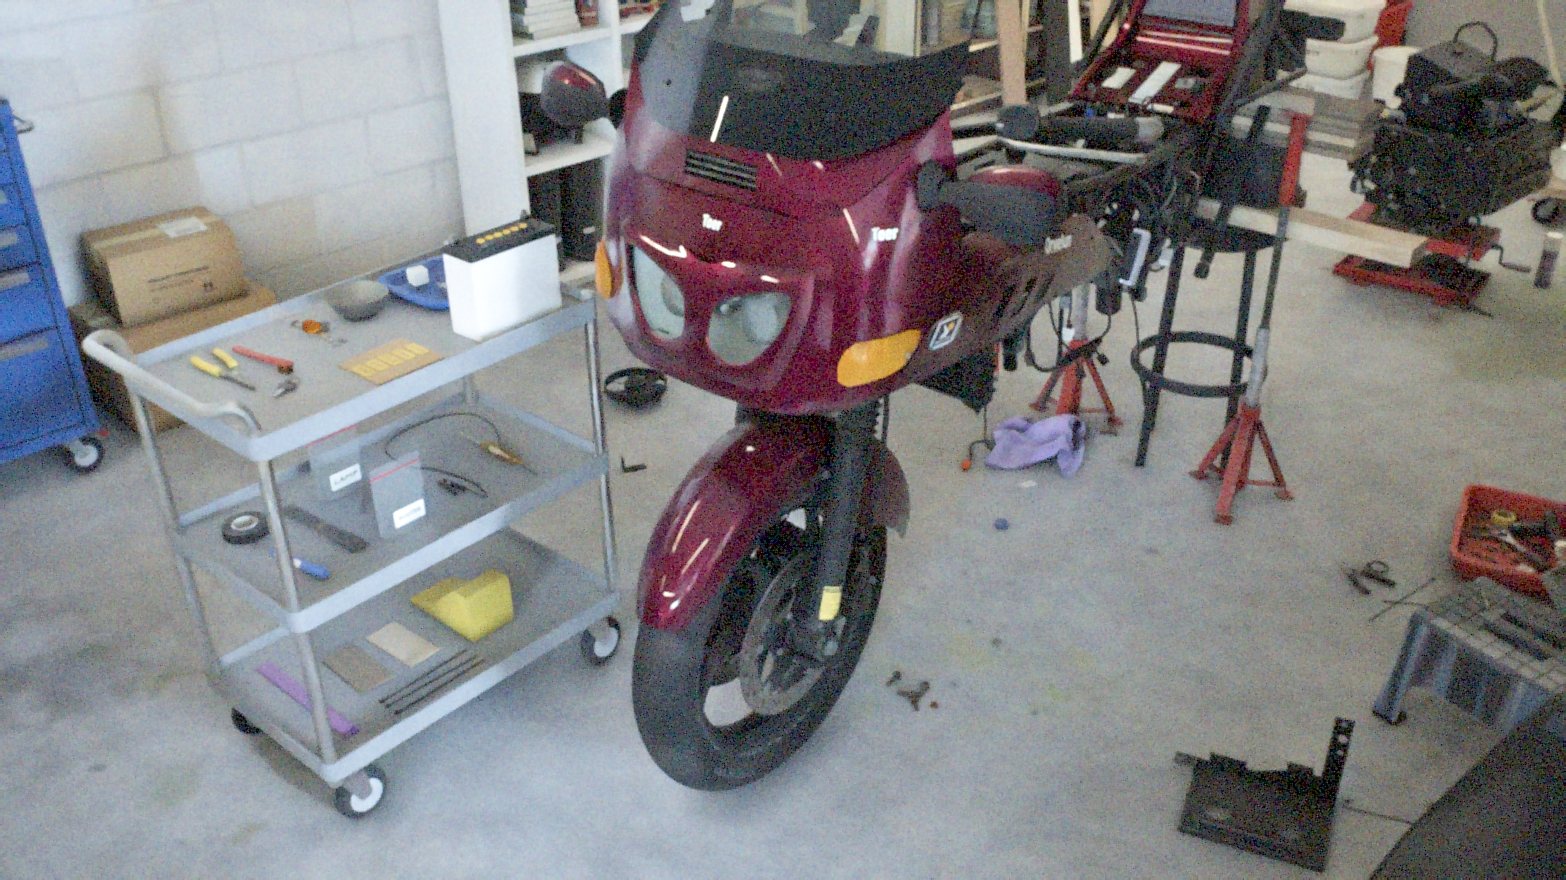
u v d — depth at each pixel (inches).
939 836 93.43
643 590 83.54
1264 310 121.12
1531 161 162.17
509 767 99.95
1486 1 258.09
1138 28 117.36
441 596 105.92
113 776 99.51
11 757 101.36
